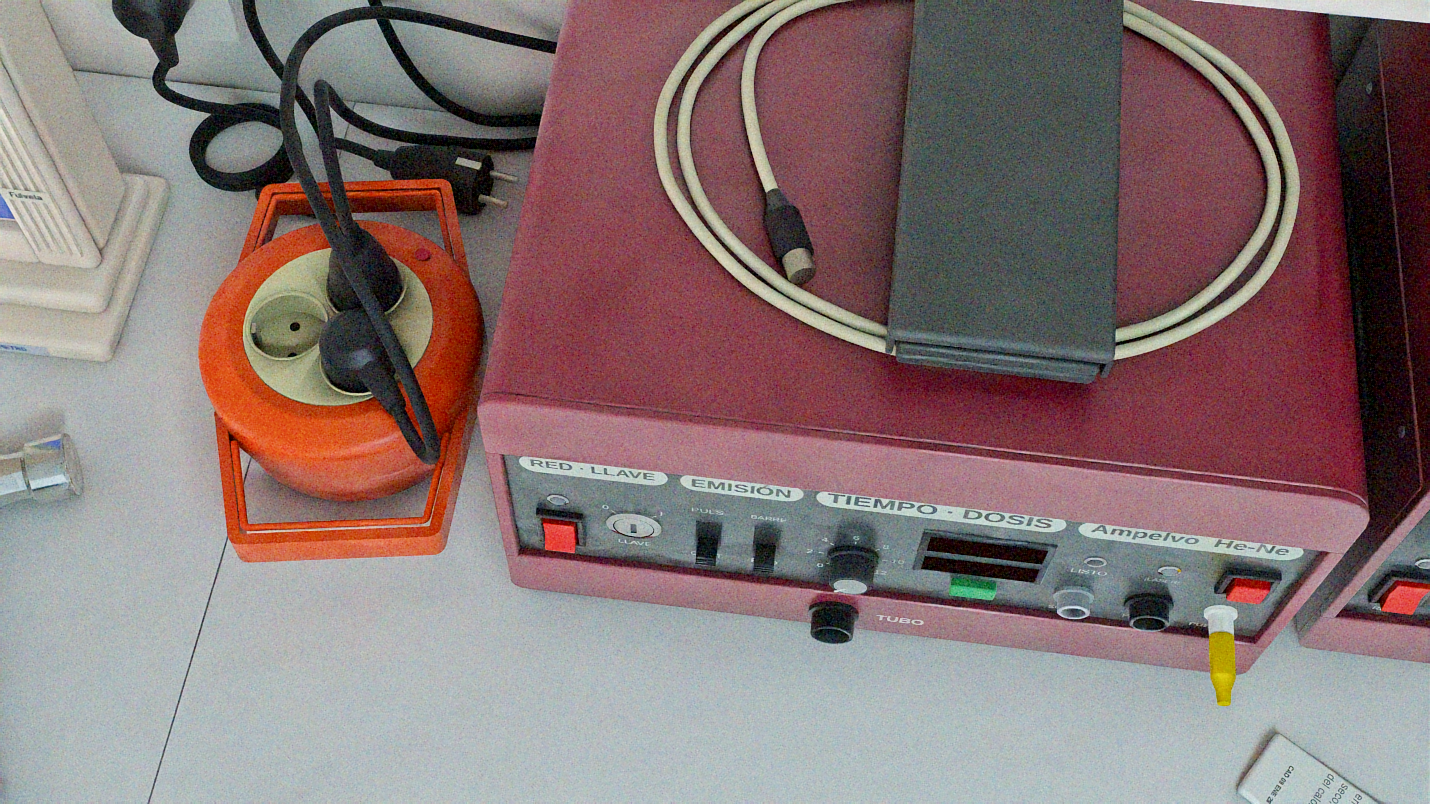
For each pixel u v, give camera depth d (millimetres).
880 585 838
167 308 984
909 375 724
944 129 741
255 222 951
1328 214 773
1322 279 753
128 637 882
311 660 877
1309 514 711
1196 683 879
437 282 901
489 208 1024
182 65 1057
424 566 904
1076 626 839
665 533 817
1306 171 783
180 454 936
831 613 849
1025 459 705
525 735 858
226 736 856
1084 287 707
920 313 701
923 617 853
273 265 905
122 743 853
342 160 1040
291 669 874
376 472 878
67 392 955
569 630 887
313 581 899
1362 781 854
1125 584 802
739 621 891
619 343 730
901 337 699
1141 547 767
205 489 925
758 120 793
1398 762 860
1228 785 852
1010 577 807
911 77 757
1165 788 850
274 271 904
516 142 1041
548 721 862
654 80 804
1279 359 731
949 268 710
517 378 720
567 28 823
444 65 1025
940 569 809
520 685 872
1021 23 766
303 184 779
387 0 982
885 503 761
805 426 711
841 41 818
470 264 1003
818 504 770
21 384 957
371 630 886
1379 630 846
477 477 932
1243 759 859
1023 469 708
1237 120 797
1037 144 737
